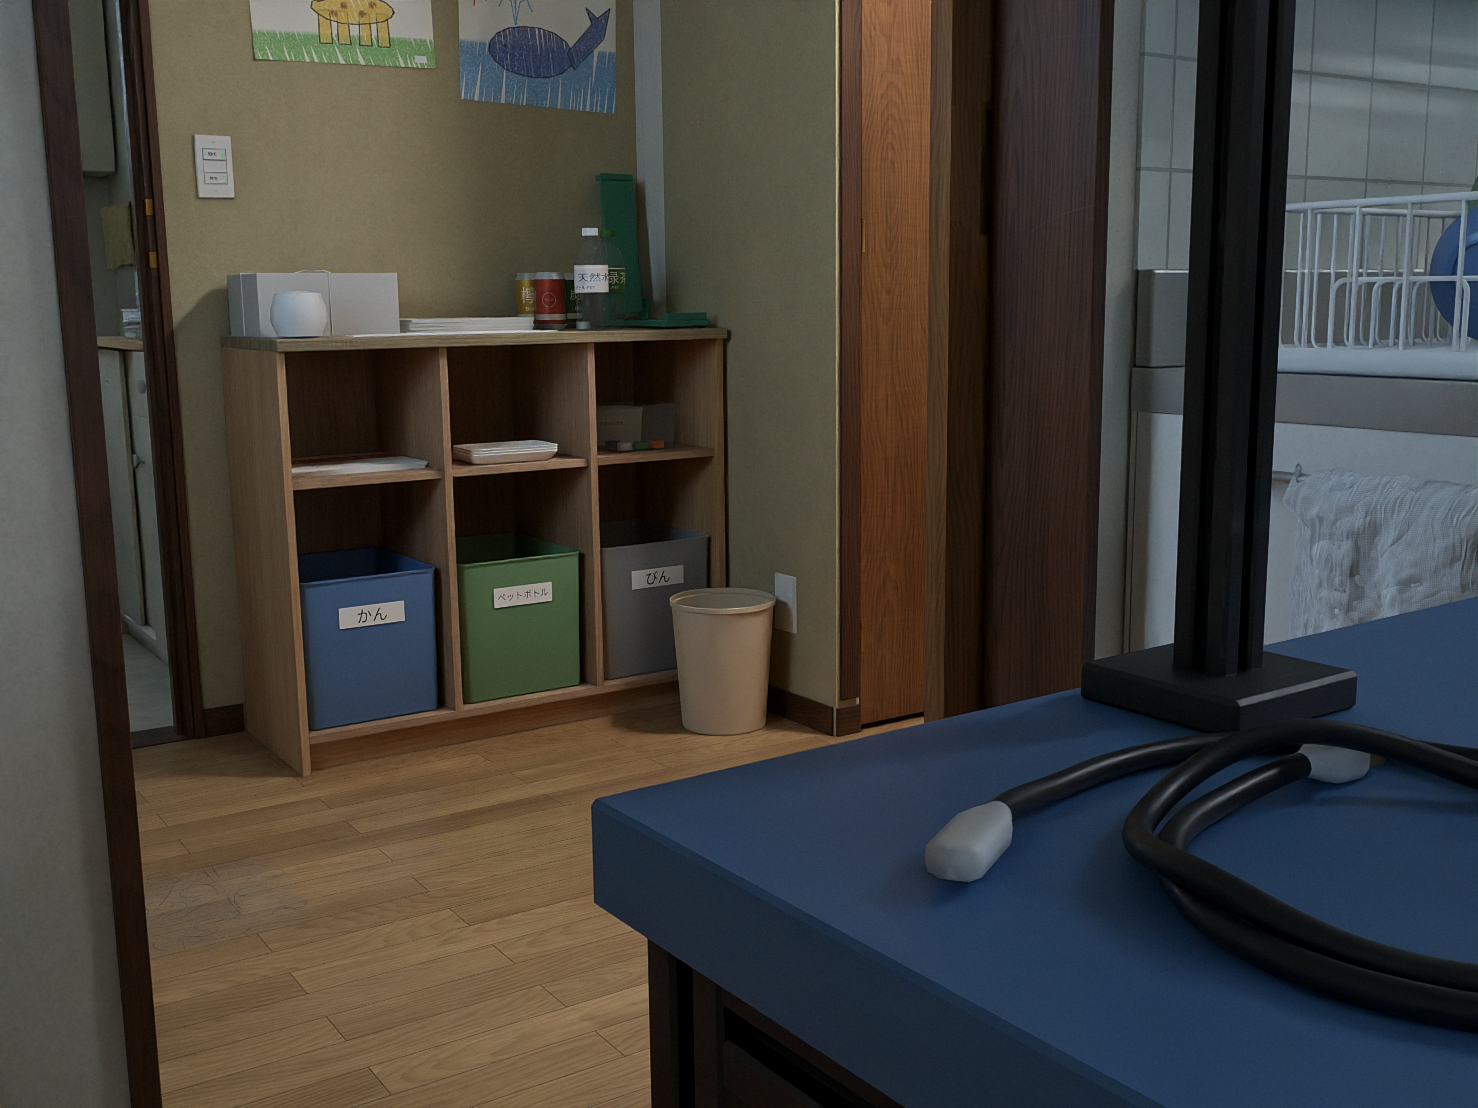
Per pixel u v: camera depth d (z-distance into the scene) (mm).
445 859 2398
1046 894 321
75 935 932
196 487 3004
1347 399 1202
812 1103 336
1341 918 307
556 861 2384
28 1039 925
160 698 3386
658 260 3420
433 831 2524
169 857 2420
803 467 3033
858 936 301
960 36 1393
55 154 858
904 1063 289
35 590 892
